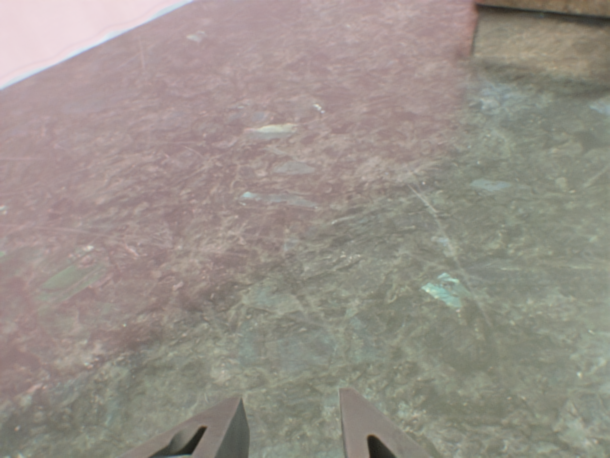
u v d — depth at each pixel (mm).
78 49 727
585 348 279
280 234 380
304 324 325
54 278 398
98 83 594
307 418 285
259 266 364
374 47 523
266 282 353
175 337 339
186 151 472
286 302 339
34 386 336
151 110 531
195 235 397
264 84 520
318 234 372
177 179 447
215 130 484
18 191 484
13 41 616
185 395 309
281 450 276
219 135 478
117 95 566
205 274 369
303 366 306
